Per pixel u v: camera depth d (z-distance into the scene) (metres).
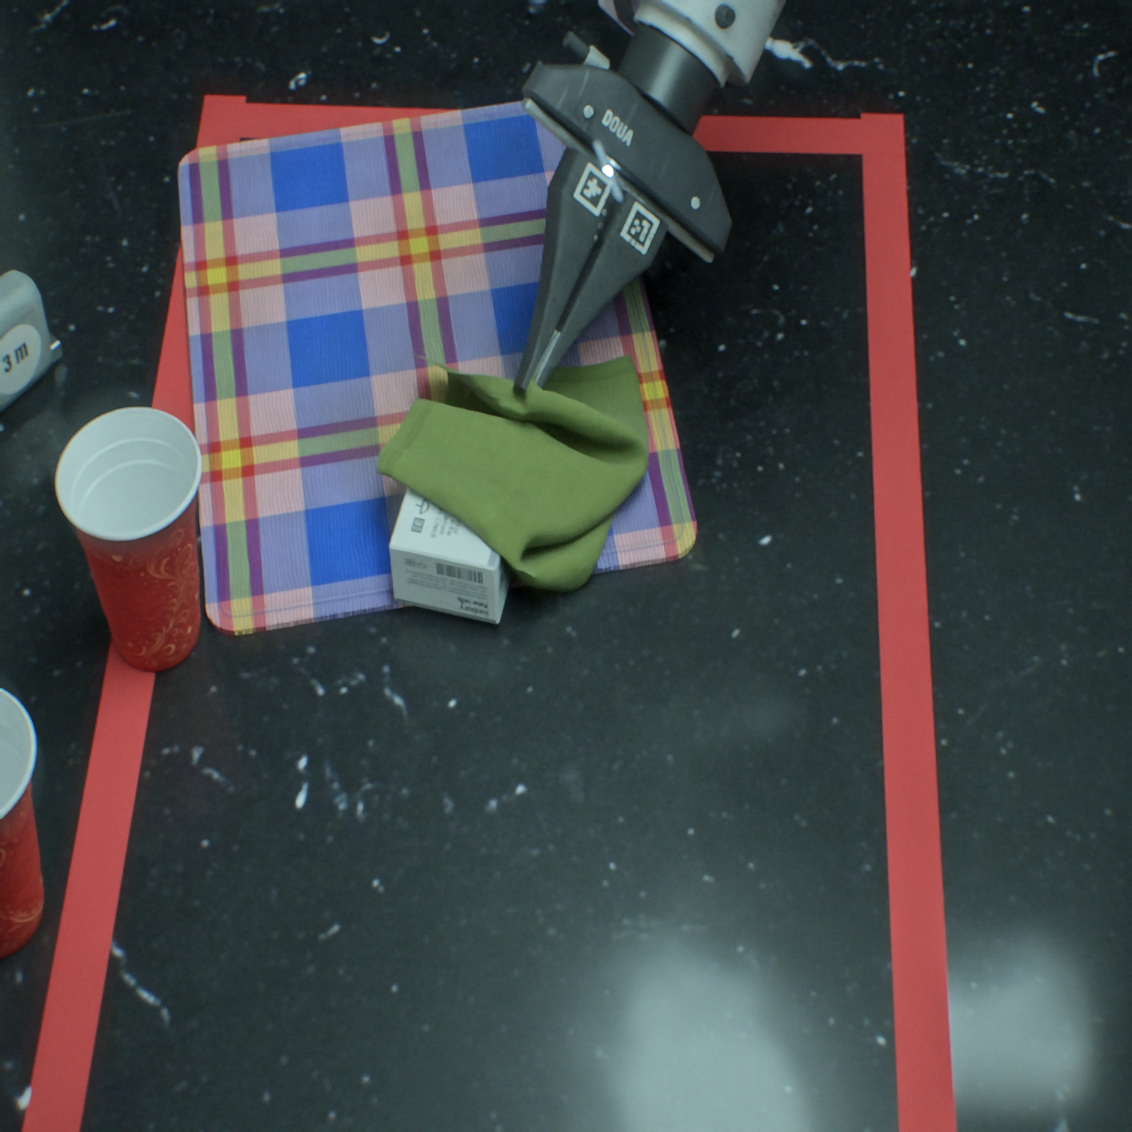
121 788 1.292
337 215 1.540
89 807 1.285
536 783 1.289
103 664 1.341
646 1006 1.210
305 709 1.320
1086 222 1.530
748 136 1.582
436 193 1.550
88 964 1.230
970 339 1.473
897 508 1.396
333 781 1.292
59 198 1.559
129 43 1.646
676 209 1.362
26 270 1.521
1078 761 1.291
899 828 1.268
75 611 1.363
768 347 1.472
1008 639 1.340
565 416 1.361
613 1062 1.192
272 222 1.537
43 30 1.655
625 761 1.296
